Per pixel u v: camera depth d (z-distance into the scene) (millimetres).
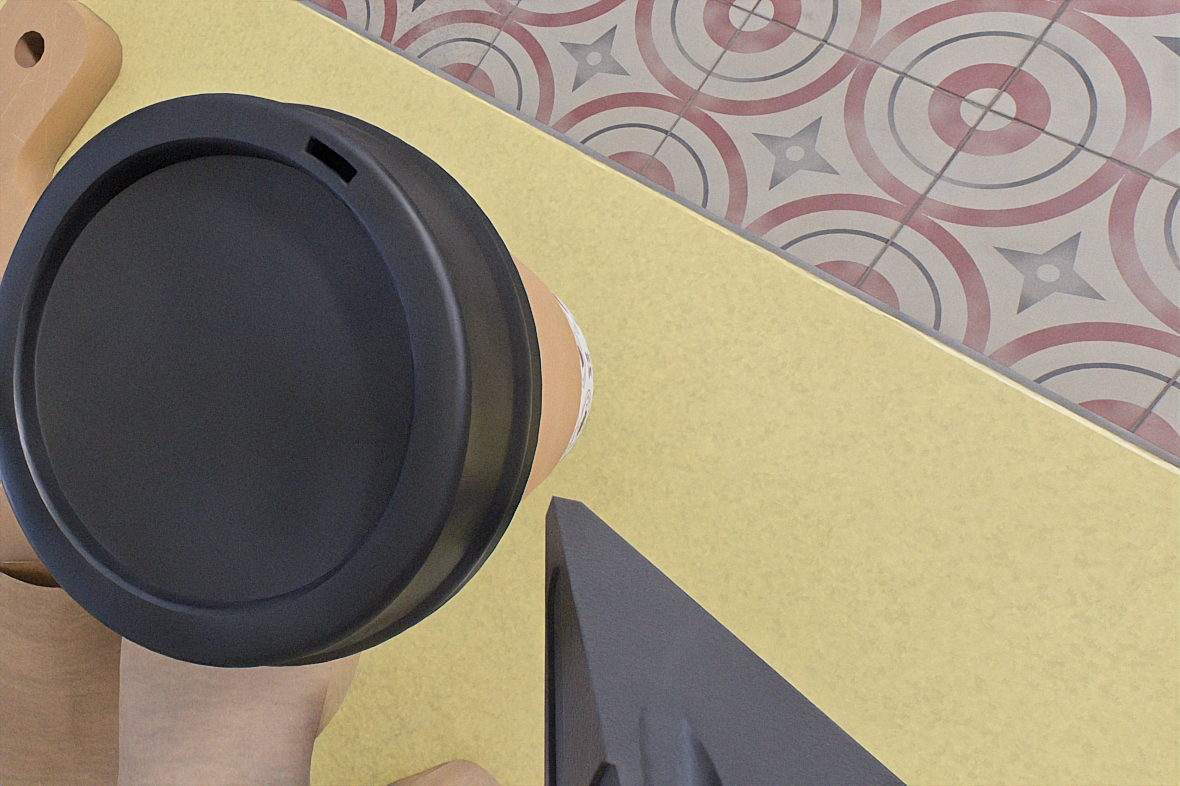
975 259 821
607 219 262
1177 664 195
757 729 105
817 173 889
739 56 936
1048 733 203
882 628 219
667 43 971
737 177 921
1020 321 800
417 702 267
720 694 109
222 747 226
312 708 219
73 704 308
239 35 330
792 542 230
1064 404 215
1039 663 205
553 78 1022
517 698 255
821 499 229
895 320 227
